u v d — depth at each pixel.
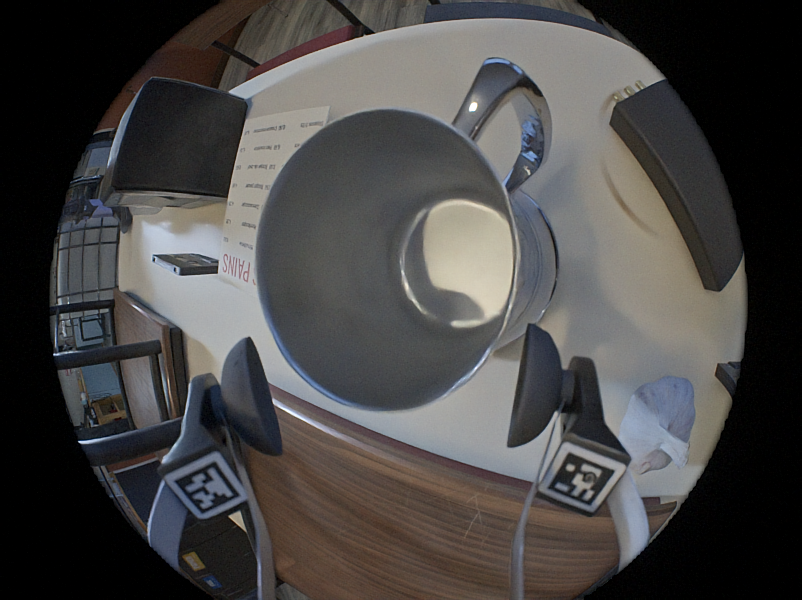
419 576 0.194
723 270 0.094
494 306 0.168
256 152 0.227
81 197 0.358
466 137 0.068
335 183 0.117
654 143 0.108
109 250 1.889
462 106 0.076
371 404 0.091
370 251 0.168
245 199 0.236
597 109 0.143
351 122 0.085
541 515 0.146
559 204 0.166
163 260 0.277
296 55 0.594
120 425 1.367
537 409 0.075
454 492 0.172
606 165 0.148
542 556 0.145
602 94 0.138
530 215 0.159
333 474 0.218
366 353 0.127
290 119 0.206
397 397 0.093
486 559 0.165
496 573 0.162
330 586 0.258
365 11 0.992
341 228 0.140
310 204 0.117
